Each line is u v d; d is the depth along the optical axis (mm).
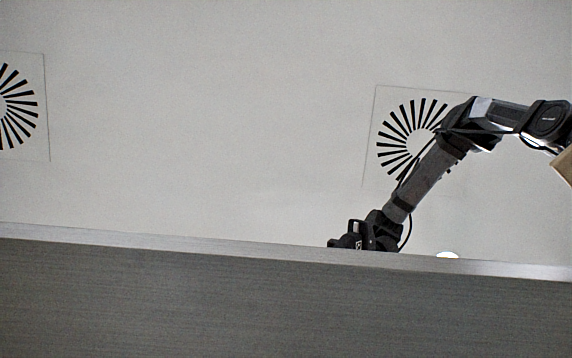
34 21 2428
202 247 485
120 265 514
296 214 2766
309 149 2647
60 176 2683
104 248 471
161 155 2651
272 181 2703
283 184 2709
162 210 2752
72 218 2762
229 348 548
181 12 2420
